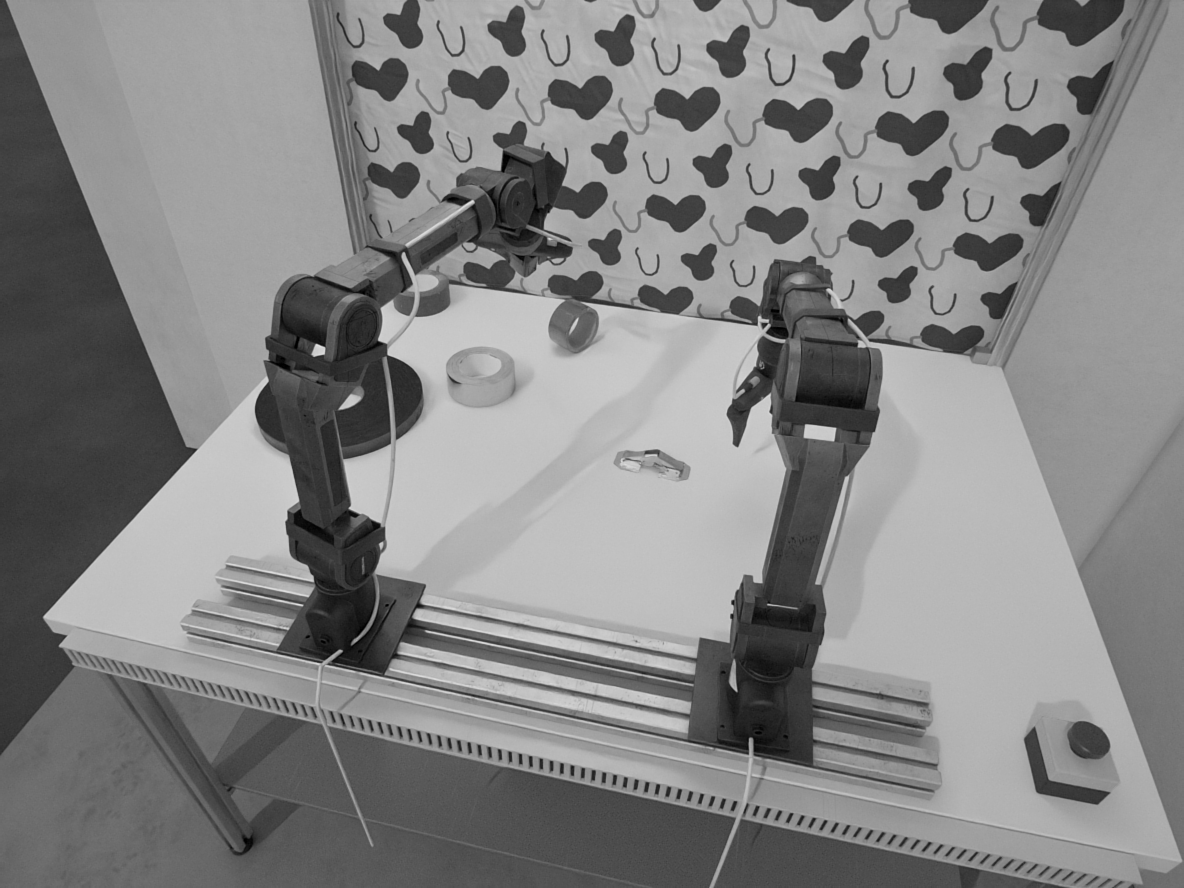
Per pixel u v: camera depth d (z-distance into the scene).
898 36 1.207
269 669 0.922
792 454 0.658
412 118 1.461
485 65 1.372
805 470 0.656
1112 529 1.795
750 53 1.266
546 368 1.436
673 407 1.356
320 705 0.890
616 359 1.468
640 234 1.522
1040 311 1.520
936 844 0.798
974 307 1.462
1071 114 1.219
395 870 1.476
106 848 1.482
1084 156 1.222
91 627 0.956
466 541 1.093
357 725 0.900
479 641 0.944
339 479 0.776
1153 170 1.312
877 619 1.011
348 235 1.768
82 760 1.617
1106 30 1.137
